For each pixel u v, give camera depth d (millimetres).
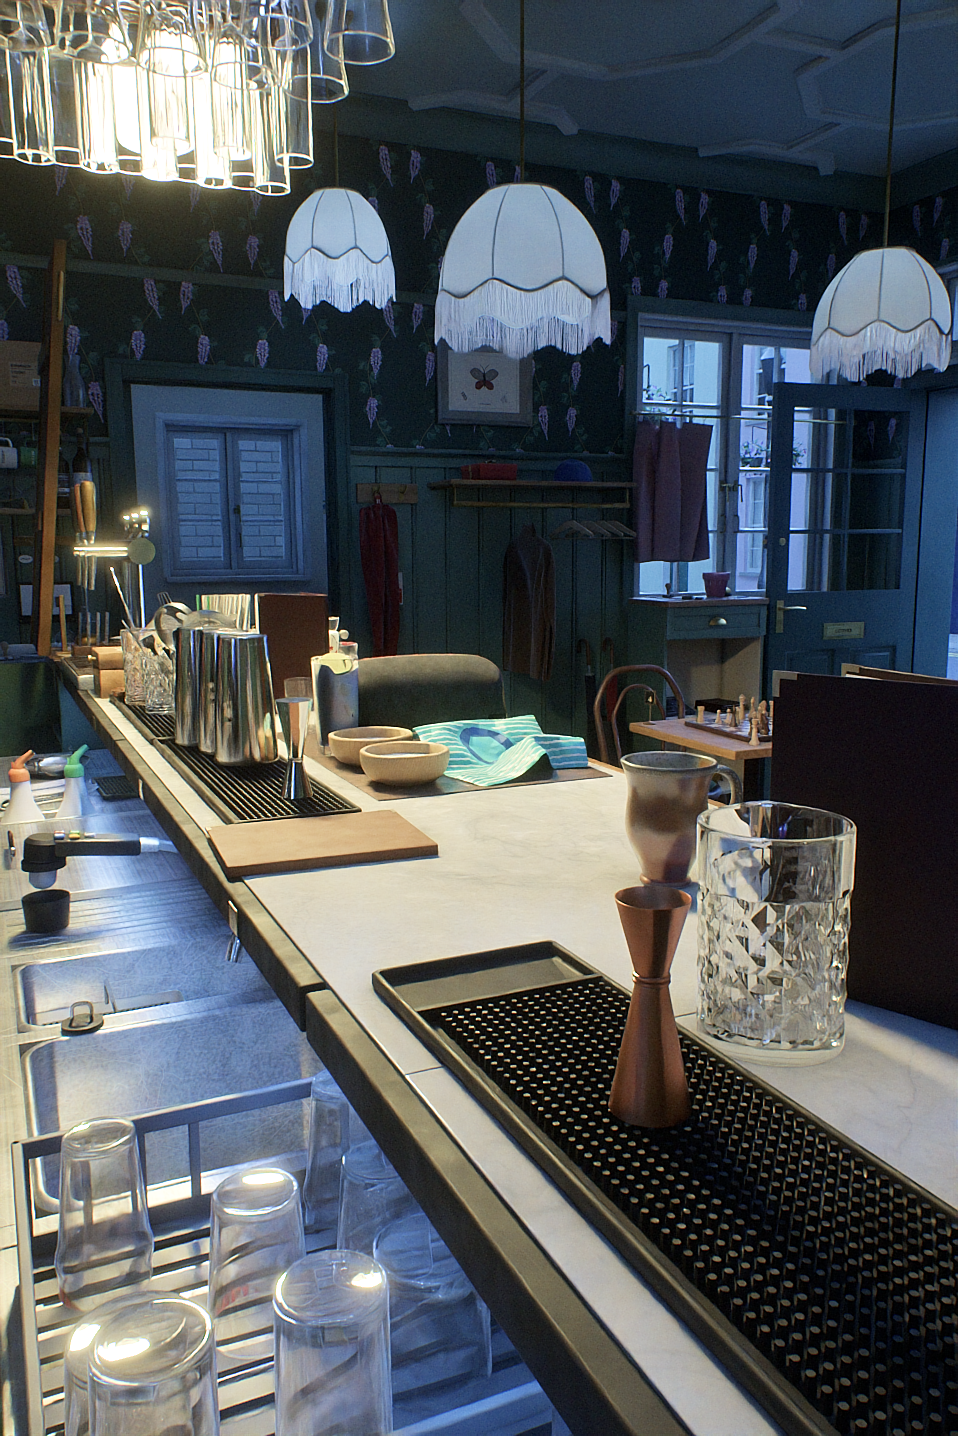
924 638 6265
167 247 4685
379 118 4939
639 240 5583
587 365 5559
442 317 3420
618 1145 581
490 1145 593
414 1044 712
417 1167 600
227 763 1549
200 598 7435
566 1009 737
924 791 725
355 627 5248
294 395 7508
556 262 3268
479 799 1390
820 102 4937
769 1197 526
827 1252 494
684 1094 597
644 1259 483
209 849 1176
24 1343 652
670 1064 591
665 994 592
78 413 4466
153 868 1960
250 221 4807
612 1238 506
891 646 6117
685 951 871
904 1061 687
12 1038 1306
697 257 5732
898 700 730
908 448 5963
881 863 751
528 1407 609
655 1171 563
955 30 4298
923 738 722
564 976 814
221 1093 1388
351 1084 705
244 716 1540
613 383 5633
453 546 5396
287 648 2065
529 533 5217
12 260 4447
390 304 5106
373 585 5147
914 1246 492
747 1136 580
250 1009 1389
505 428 5423
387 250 4117
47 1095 1298
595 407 5609
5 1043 1293
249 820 1244
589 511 5677
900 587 6075
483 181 5209
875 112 5087
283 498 7733
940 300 3688
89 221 4552
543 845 1177
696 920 942
